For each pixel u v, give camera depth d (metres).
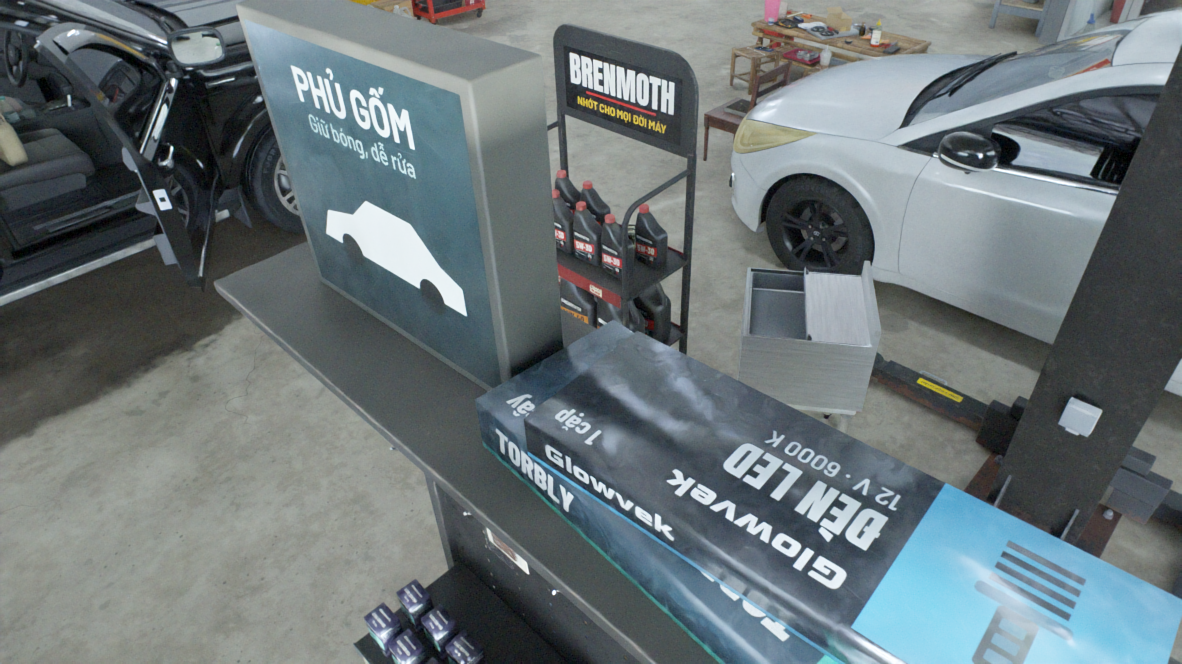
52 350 4.054
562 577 0.714
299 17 0.829
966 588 0.557
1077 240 3.178
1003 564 0.572
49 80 5.240
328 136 0.881
